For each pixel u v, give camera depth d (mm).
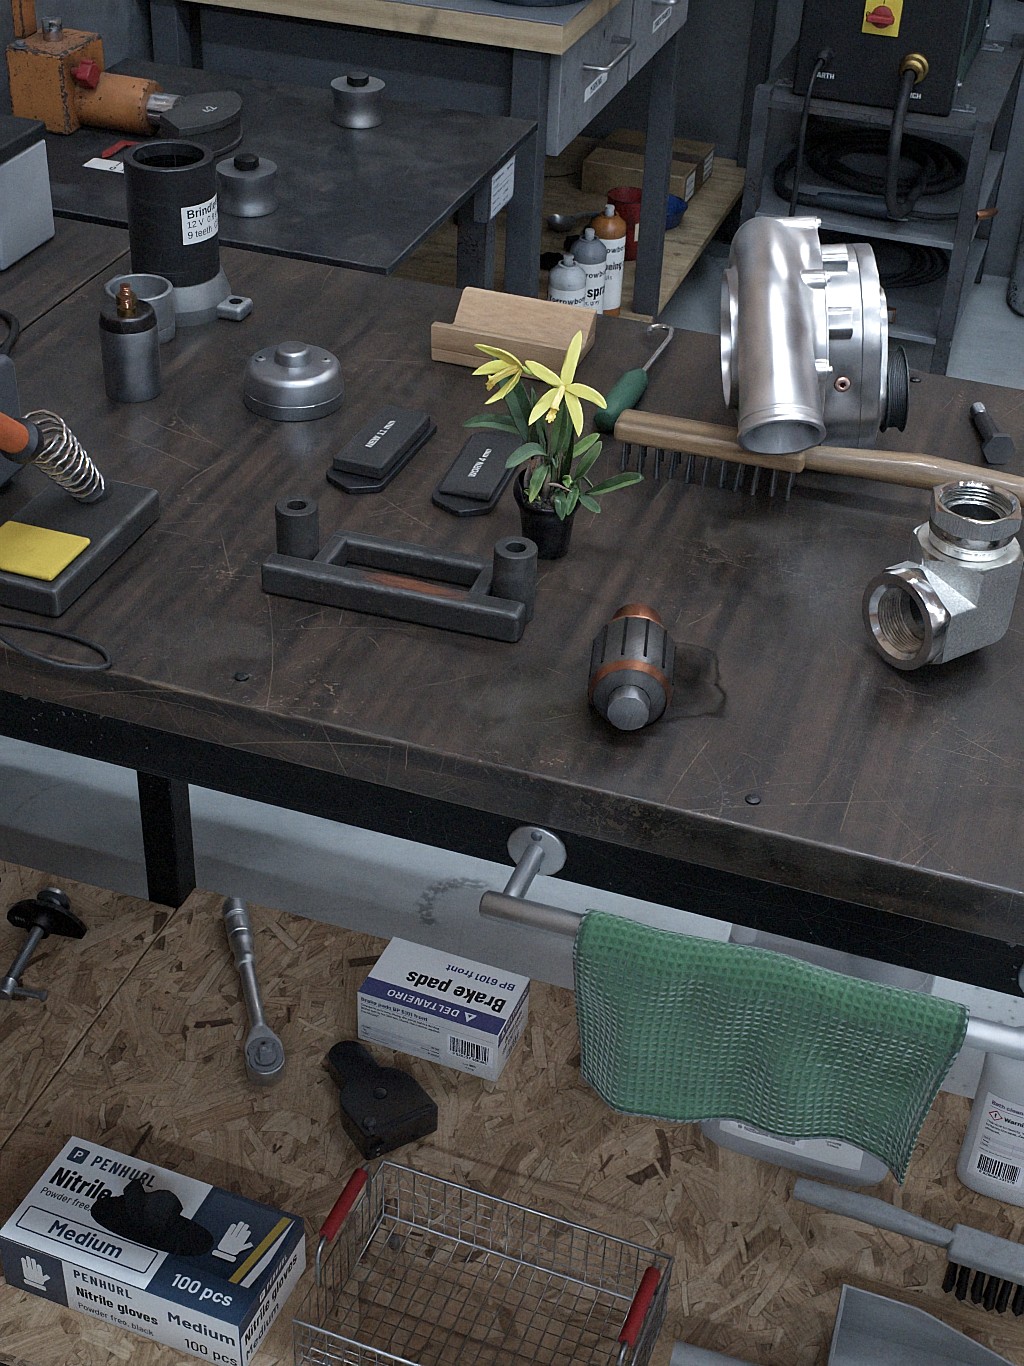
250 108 2409
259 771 1127
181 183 1446
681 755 1072
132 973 1984
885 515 1302
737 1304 1677
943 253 3896
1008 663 1160
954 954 1028
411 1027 1881
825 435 1238
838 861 1014
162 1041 1907
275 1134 1815
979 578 1105
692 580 1224
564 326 1485
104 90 2276
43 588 1149
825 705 1117
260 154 2277
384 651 1145
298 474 1317
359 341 1494
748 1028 1020
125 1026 1922
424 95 2585
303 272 1599
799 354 1232
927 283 3793
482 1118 1841
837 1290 1693
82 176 2196
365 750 1084
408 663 1135
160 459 1327
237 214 2112
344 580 1169
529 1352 1629
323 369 1383
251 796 1140
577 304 3165
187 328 1502
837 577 1234
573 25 2465
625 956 1015
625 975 1019
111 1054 1890
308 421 1382
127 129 2294
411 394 1423
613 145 3966
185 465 1322
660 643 1083
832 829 1023
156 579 1200
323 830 2494
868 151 3854
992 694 1133
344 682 1117
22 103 2293
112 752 1159
